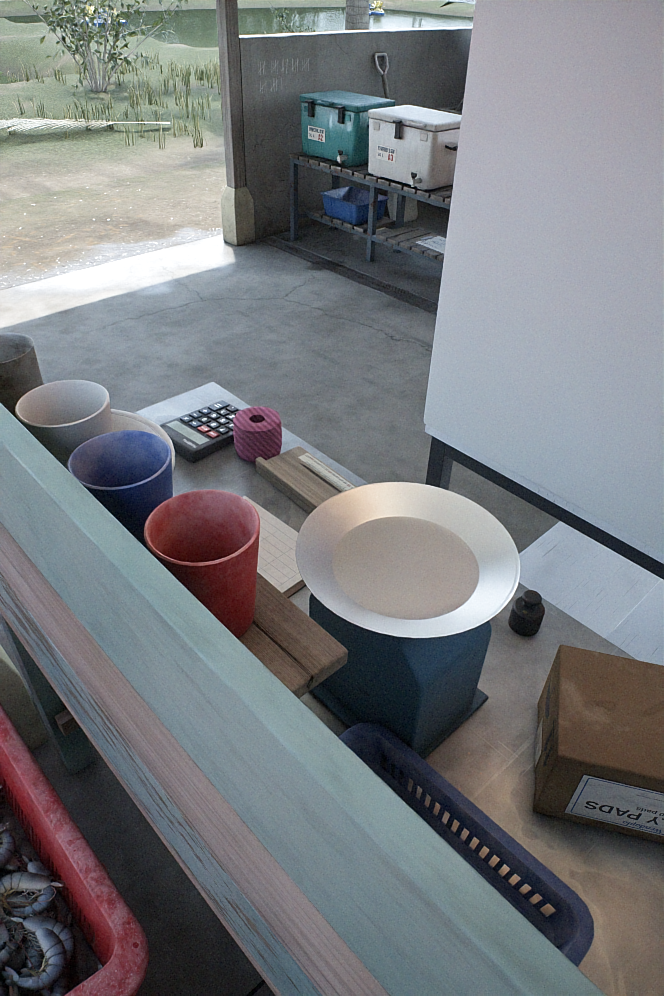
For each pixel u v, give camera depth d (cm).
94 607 48.6
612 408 94.5
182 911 138.6
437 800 71.4
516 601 93.5
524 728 82.4
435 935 27.1
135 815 154.2
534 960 24.2
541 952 24.4
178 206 523.1
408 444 274.9
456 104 534.1
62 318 359.7
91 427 61.4
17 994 71.8
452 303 107.5
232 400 140.5
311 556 70.2
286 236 472.5
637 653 144.4
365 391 307.1
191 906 139.4
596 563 190.5
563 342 95.9
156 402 295.1
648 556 102.2
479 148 92.5
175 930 135.8
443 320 110.4
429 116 360.0
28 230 472.1
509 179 91.3
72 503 43.8
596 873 69.1
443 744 80.4
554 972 23.9
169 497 57.7
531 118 85.4
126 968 69.8
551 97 82.4
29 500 50.0
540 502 113.6
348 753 30.6
